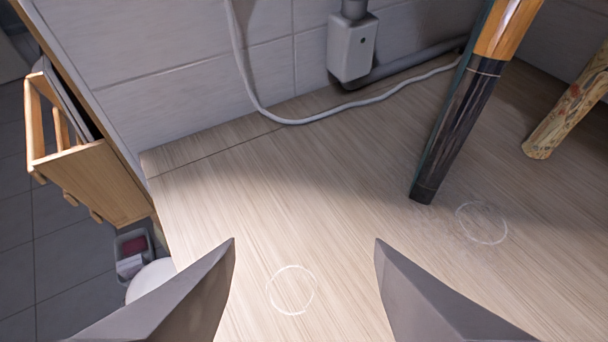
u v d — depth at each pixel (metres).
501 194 0.376
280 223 0.351
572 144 0.428
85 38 0.309
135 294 0.913
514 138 0.436
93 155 0.425
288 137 0.439
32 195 1.482
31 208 1.436
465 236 0.340
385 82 0.521
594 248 0.332
